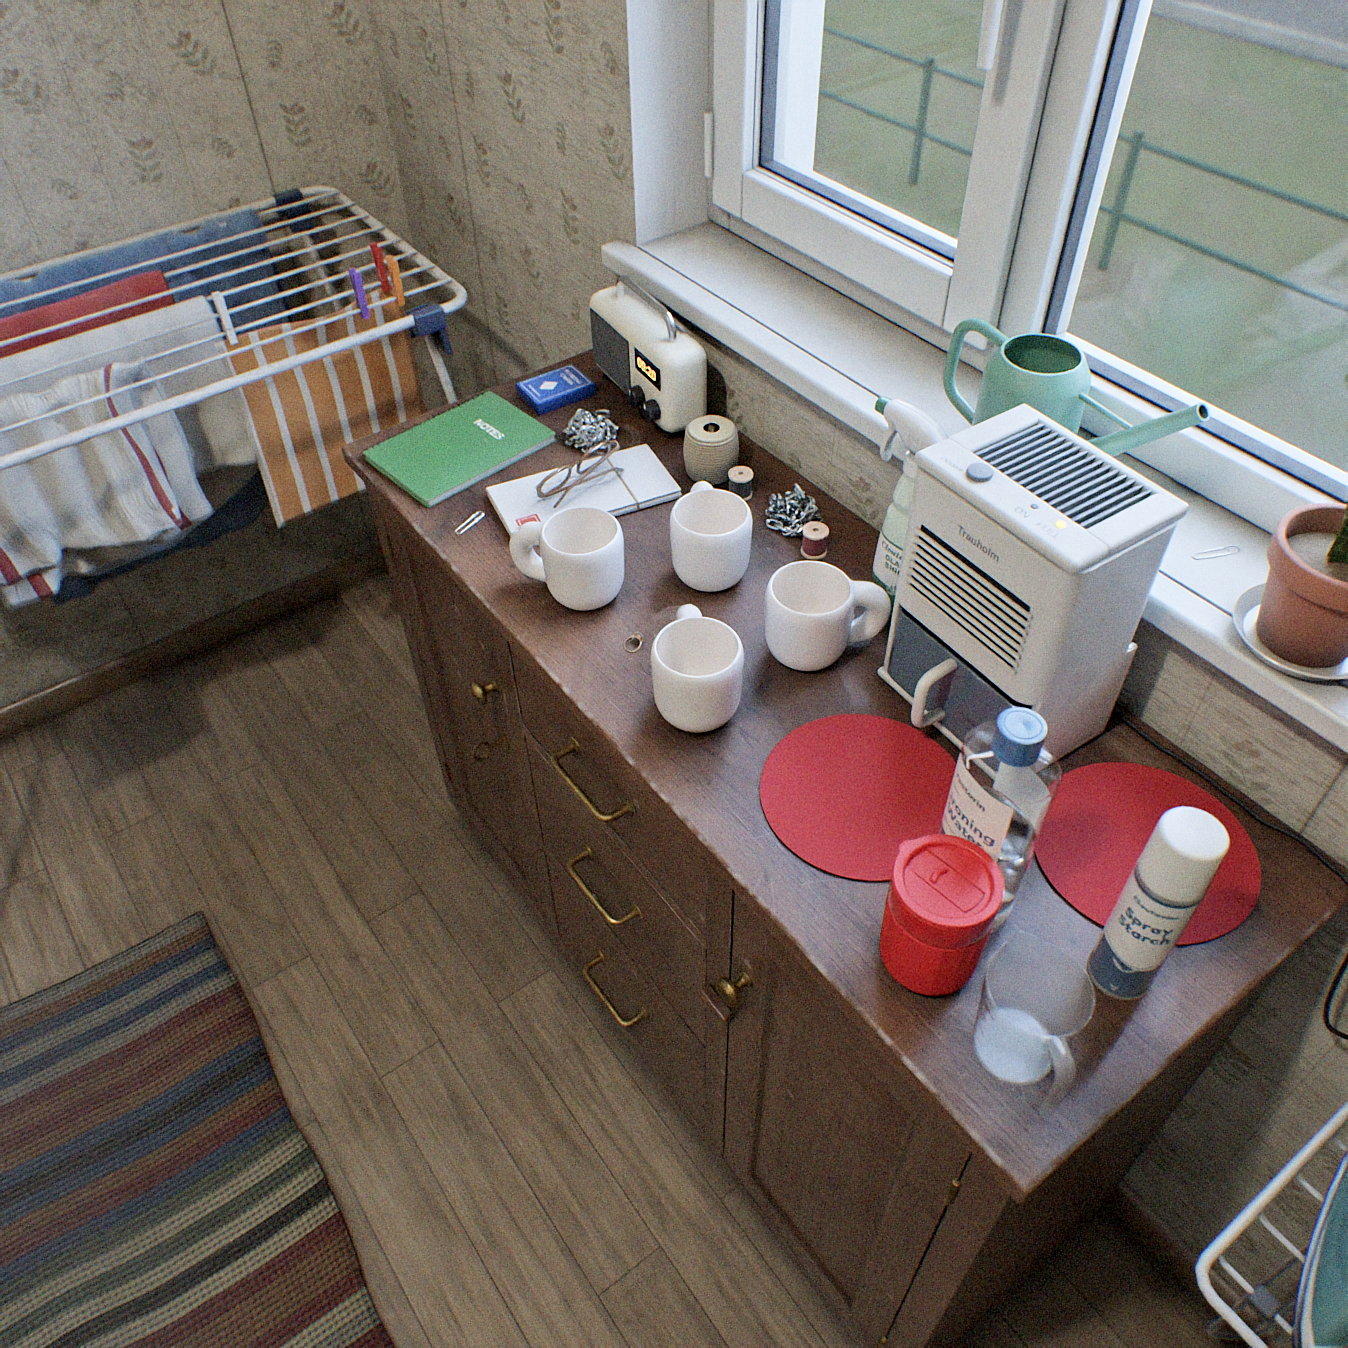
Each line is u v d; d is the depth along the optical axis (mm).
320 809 2148
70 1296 1557
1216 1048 1228
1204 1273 778
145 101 1792
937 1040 898
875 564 1223
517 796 1624
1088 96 1034
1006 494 924
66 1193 1655
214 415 1770
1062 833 1032
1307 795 1024
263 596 2479
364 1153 1691
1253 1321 1451
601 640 1228
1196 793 1060
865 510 1381
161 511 1666
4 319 1647
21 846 2103
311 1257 1582
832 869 1010
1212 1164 1388
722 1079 1393
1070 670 972
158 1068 1786
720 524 1298
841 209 1360
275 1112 1729
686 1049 1475
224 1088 1757
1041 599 905
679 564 1253
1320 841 1035
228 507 2144
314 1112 1737
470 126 1789
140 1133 1715
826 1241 1341
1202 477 1107
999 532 915
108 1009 1857
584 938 1672
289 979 1897
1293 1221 1308
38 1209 1640
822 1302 1536
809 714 1145
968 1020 910
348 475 1883
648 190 1501
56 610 2210
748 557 1261
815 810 1057
